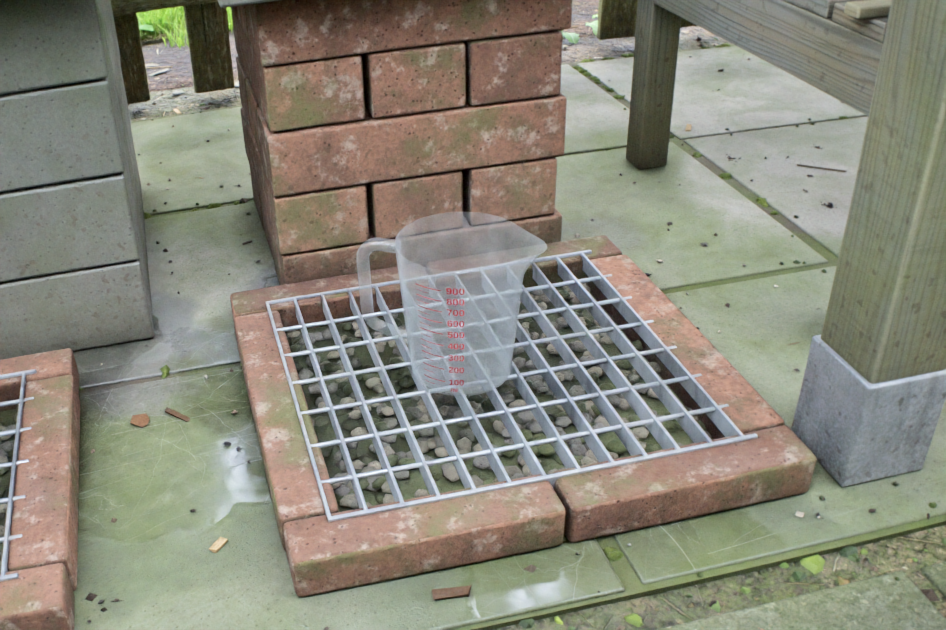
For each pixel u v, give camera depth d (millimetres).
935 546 774
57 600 739
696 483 792
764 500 819
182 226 1355
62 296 1066
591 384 913
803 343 1013
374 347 988
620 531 804
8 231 1013
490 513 782
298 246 1100
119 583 806
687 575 768
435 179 1087
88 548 843
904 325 745
